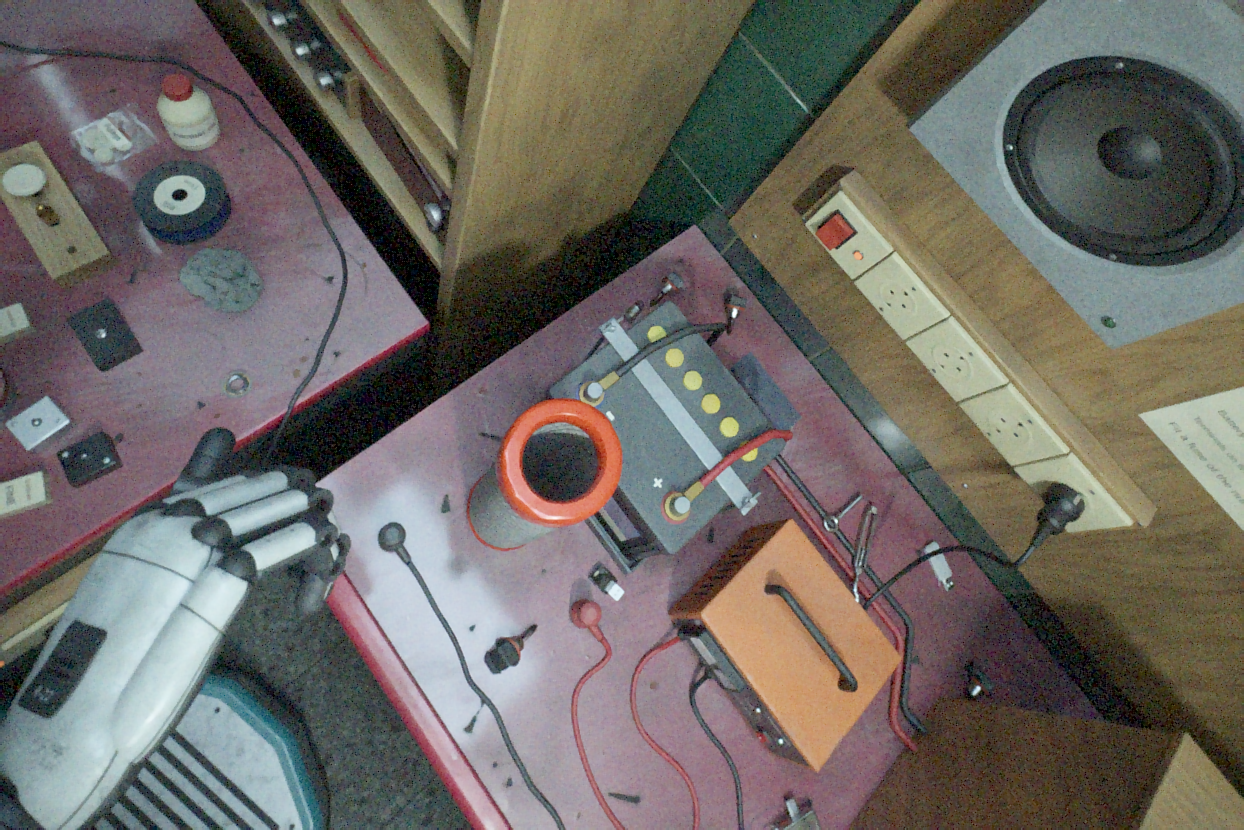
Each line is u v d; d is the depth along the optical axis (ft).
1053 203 2.000
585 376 2.763
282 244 3.407
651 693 2.917
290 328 3.262
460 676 2.760
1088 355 2.444
